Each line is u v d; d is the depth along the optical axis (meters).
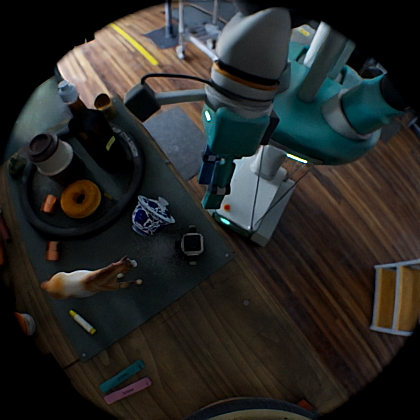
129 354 0.396
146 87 0.155
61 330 0.394
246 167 1.295
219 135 0.179
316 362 0.420
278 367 0.412
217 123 0.172
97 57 1.841
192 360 0.405
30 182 0.477
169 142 1.555
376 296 1.294
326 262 1.377
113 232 0.469
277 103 0.515
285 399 0.391
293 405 0.313
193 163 1.517
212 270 0.462
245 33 0.118
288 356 0.421
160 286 0.442
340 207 1.519
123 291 0.432
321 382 0.406
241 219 1.186
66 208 0.439
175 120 1.627
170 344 0.411
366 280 1.361
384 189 1.617
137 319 0.417
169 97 0.166
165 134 1.576
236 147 0.194
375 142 0.529
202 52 1.948
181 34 1.613
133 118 0.577
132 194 0.481
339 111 0.468
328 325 1.249
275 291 1.291
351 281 1.350
